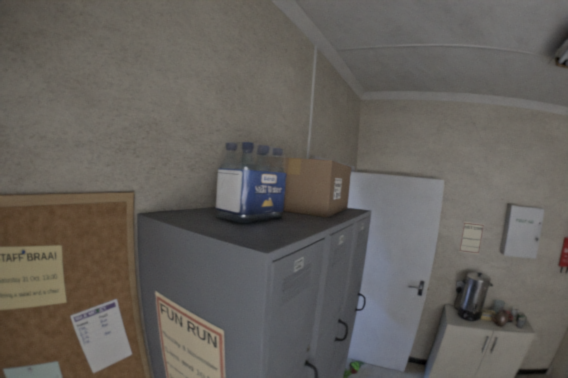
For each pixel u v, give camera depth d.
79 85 0.472
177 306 0.573
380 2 1.076
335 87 1.936
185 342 0.568
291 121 1.392
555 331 1.519
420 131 2.336
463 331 1.726
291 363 0.588
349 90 2.257
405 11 1.106
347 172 1.140
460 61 1.493
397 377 2.108
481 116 2.029
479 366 1.610
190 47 0.753
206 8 0.771
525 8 0.706
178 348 0.587
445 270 2.224
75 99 0.470
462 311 1.881
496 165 1.978
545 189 1.717
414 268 2.178
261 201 0.707
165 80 0.697
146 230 0.631
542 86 1.372
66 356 0.430
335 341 0.944
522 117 1.812
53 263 0.437
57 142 0.448
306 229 0.672
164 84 0.696
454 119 2.165
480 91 1.905
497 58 1.280
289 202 0.955
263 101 1.150
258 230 0.614
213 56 0.848
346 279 0.952
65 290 0.461
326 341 0.839
